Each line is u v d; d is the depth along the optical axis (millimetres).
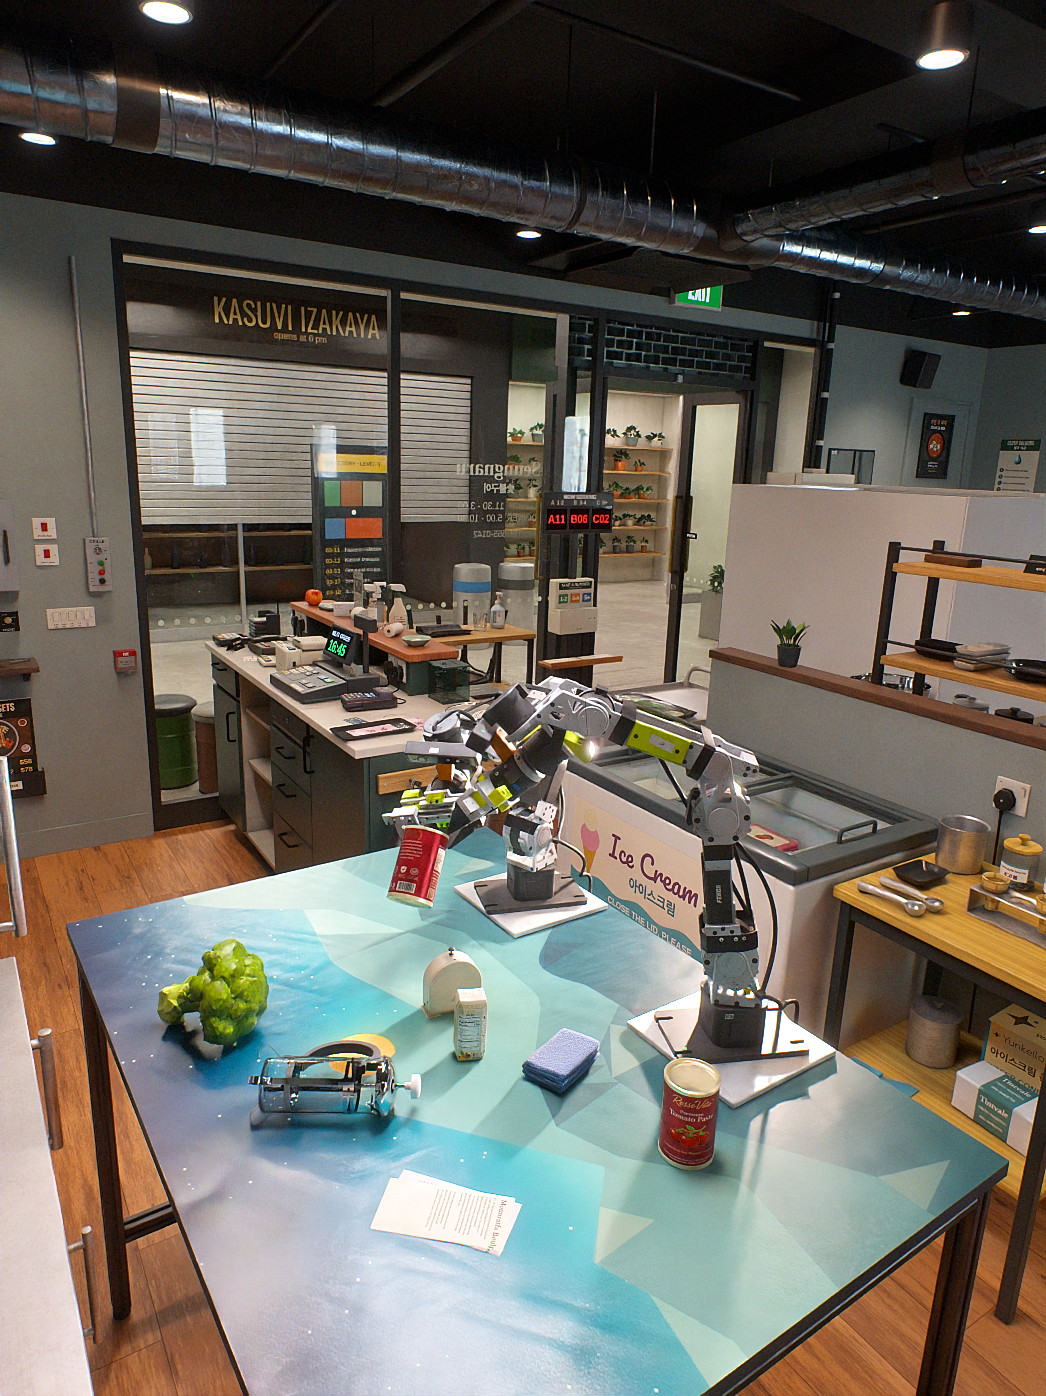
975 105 3868
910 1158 1196
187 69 2538
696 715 3493
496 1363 907
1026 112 2639
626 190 3346
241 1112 1240
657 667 8197
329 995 1514
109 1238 1857
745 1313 970
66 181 3549
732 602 4084
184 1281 2009
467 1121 1237
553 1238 1055
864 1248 1055
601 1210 1097
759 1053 1368
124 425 3884
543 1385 887
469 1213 1085
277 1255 1021
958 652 2600
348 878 1932
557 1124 1237
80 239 3617
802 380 11626
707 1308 974
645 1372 903
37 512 3753
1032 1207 1893
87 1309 1936
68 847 4107
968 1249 1213
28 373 3626
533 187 3156
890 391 6395
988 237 5574
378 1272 1004
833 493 3552
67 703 3981
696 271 4561
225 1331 931
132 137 2544
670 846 2535
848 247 4047
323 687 3233
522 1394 878
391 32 3376
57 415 3713
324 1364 901
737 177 4943
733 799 1292
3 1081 1297
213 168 3812
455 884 1921
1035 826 2308
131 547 3976
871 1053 2360
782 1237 1067
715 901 1335
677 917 2542
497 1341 930
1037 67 2913
